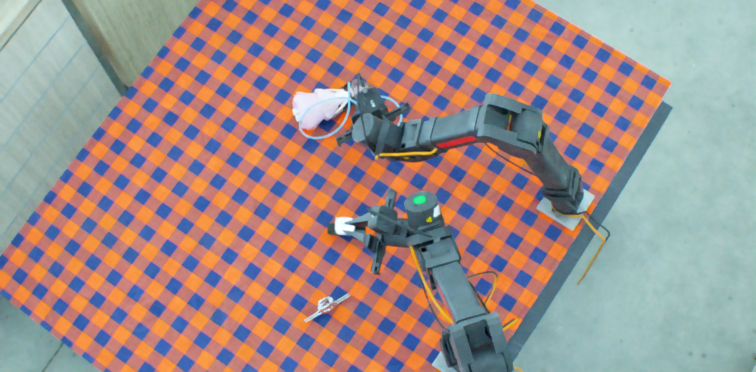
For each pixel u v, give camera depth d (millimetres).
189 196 2351
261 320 2259
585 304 3023
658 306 3015
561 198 2187
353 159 2370
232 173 2366
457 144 2063
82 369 2992
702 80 3236
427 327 2247
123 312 2270
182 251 2312
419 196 2049
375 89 2207
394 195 2145
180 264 2302
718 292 3023
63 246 2321
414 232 2056
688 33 3289
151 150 2388
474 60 2441
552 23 2467
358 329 2249
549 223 2313
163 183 2363
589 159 2358
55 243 2323
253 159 2376
